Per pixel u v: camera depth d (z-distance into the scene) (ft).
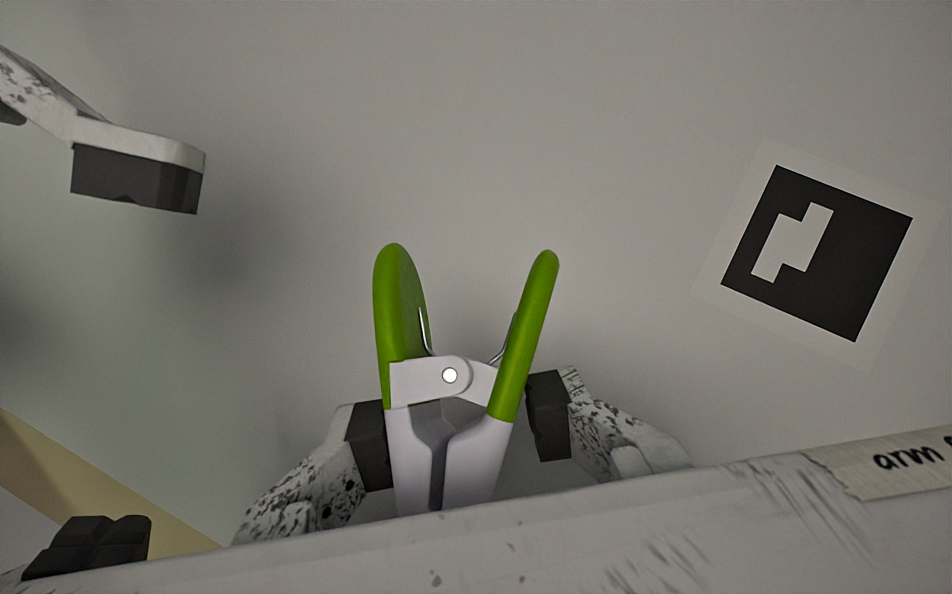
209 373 0.769
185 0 0.822
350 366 0.739
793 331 0.659
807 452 0.224
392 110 0.759
